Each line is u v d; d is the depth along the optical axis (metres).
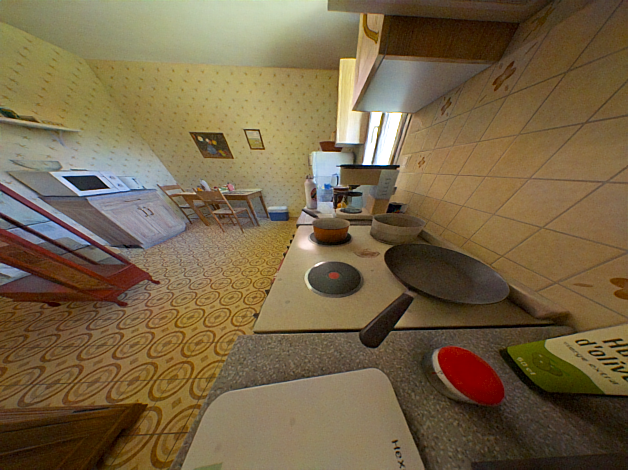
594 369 0.136
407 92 0.524
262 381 0.187
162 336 0.932
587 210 0.244
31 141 1.333
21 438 0.384
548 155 0.286
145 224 1.856
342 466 0.126
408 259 0.444
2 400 0.670
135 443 0.572
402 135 0.817
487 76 0.391
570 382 0.150
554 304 0.267
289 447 0.135
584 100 0.246
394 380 0.190
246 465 0.126
